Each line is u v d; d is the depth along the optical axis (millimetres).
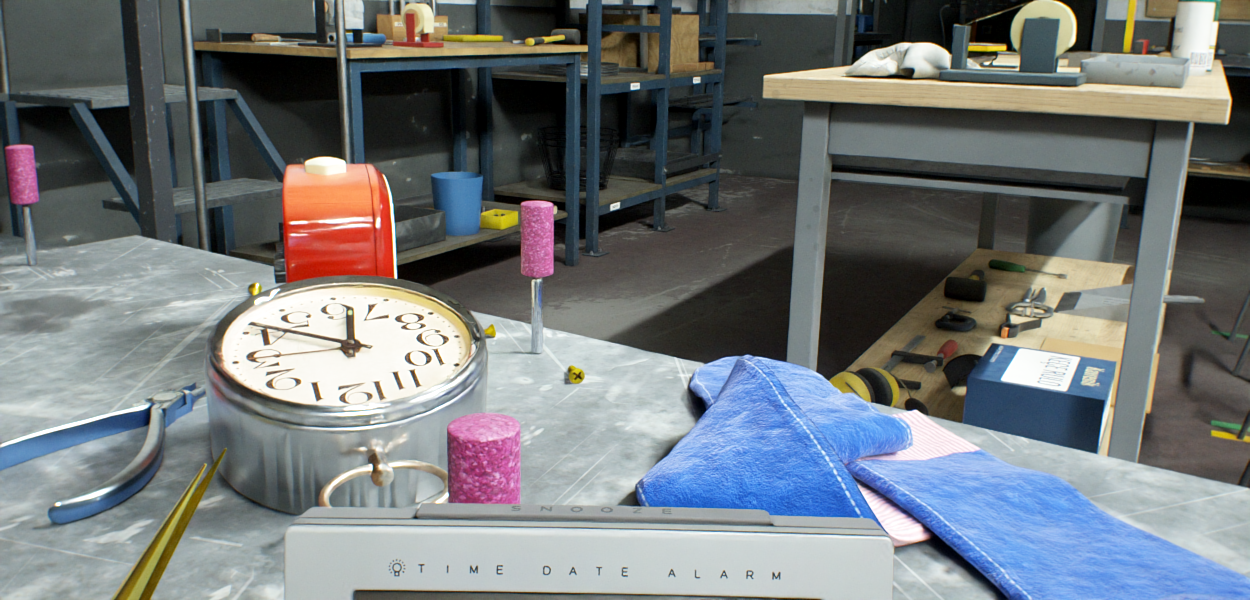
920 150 1725
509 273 4077
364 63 3015
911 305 3748
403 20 3315
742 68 6647
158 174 2192
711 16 6480
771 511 354
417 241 3466
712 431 387
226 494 384
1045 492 380
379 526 175
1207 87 1680
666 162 4927
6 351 534
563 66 4496
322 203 479
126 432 437
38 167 2851
